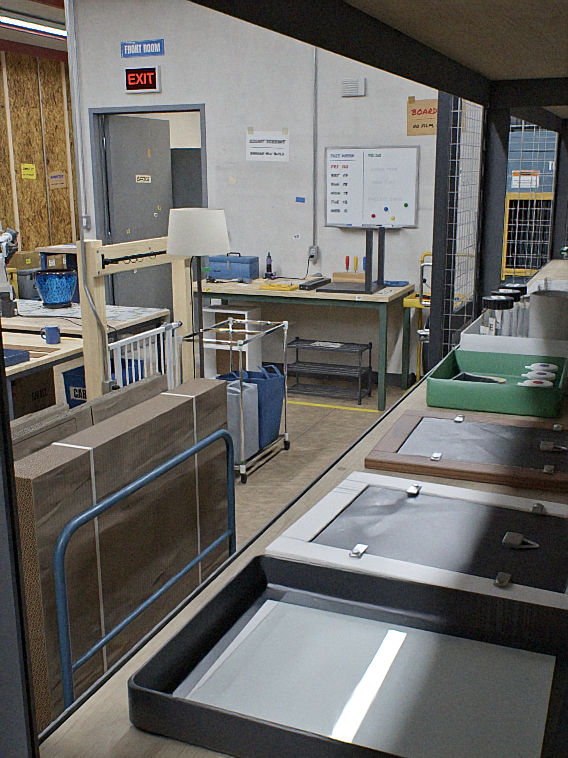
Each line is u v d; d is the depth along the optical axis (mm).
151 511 2236
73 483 1906
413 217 6093
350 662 467
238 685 447
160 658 444
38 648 1875
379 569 563
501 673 456
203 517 2521
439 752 395
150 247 4468
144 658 481
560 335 1117
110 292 7377
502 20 801
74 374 4925
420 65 953
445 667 462
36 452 1938
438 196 2705
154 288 7969
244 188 6572
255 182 6525
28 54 10781
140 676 427
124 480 2101
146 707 412
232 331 4616
